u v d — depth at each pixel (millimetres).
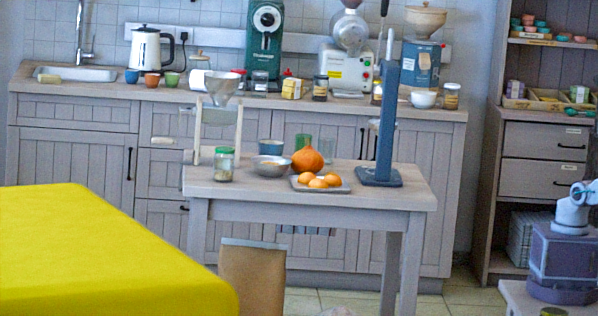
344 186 5779
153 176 7396
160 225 7449
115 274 3165
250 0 7654
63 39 7835
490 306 7548
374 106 7372
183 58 7891
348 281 7631
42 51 7842
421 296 7618
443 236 7537
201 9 7843
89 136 7331
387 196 5698
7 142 7314
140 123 7331
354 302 7444
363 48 7737
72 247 3324
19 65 7696
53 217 3536
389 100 5777
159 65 7672
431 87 7721
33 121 7300
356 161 6212
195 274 3199
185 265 3254
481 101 8030
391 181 5850
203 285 3160
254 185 5698
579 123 7631
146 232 3473
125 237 3421
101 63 7872
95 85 7325
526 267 7867
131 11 7825
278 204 5691
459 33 7947
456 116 7382
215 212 5683
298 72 7941
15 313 2973
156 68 7654
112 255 3288
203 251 5695
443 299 7599
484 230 7861
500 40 7770
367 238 7516
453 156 7454
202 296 3157
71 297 3030
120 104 7307
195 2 7834
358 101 7463
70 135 7325
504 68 7740
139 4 7819
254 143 7384
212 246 7486
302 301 7396
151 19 7839
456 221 8161
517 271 7827
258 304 5917
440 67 7978
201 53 7579
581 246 5059
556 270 5069
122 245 3362
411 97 7432
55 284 3078
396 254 6252
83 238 3393
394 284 6279
